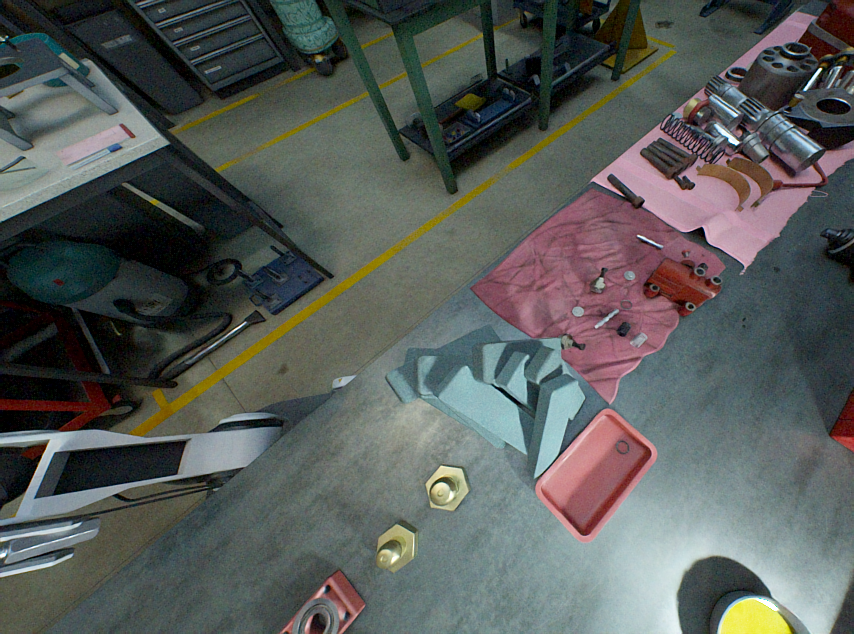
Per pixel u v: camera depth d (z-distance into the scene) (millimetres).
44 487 438
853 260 418
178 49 1928
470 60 2384
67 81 730
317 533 311
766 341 389
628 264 444
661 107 2065
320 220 1691
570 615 279
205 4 1887
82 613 288
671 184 510
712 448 337
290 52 2503
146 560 304
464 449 342
